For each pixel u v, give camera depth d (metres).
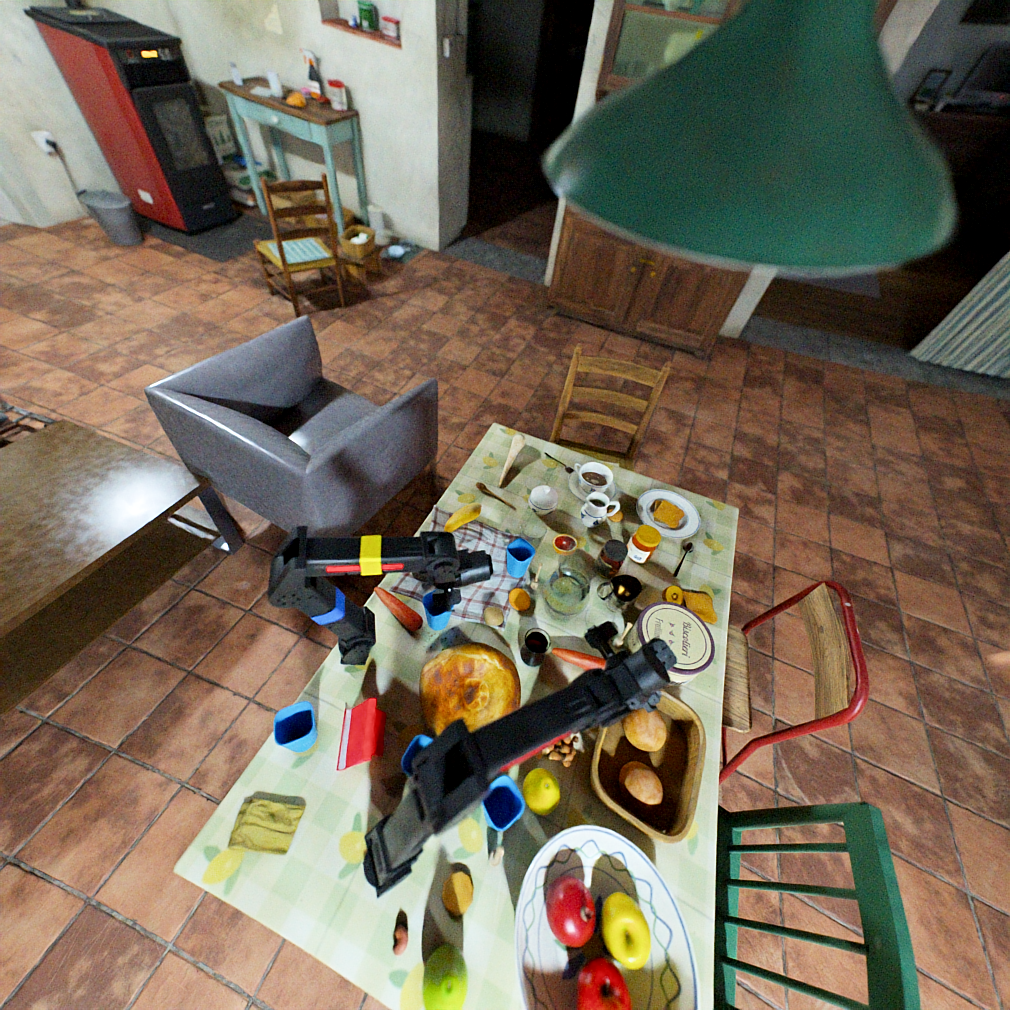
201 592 1.972
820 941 0.931
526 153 6.314
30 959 1.346
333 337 3.245
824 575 2.364
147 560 1.863
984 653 2.192
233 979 1.335
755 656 2.043
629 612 1.239
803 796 1.734
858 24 0.375
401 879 0.782
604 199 0.390
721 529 1.464
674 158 0.371
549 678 1.104
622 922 0.801
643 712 1.026
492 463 1.546
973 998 1.498
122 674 1.755
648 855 0.924
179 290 3.366
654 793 0.939
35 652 1.630
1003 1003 1.504
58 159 3.597
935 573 2.449
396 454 1.855
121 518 1.648
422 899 0.852
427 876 0.869
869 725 1.923
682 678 1.083
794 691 1.968
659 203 0.370
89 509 1.660
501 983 0.806
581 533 1.393
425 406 1.889
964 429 3.255
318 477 1.520
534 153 6.349
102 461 1.795
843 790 1.765
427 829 0.657
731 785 1.722
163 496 1.721
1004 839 1.750
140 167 3.564
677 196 0.367
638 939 0.794
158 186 3.612
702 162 0.365
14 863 1.451
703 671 1.161
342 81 3.742
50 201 3.622
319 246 3.337
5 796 1.536
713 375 3.441
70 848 1.470
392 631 1.137
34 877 1.433
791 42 0.371
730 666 1.514
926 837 1.716
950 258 5.107
